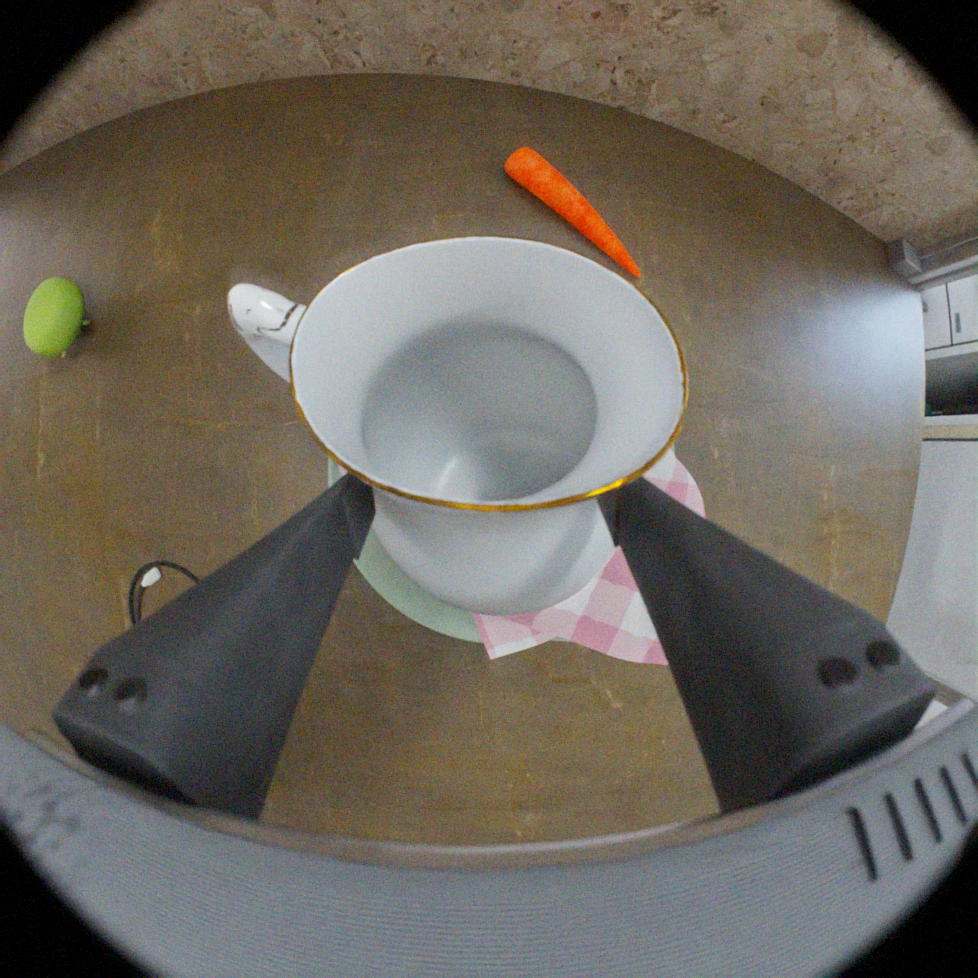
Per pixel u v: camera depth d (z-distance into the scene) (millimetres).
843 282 384
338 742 392
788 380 387
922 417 399
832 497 397
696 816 418
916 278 367
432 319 118
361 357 111
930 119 150
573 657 395
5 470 354
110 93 263
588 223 350
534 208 368
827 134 267
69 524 366
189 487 371
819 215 378
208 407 367
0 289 333
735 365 384
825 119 248
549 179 335
